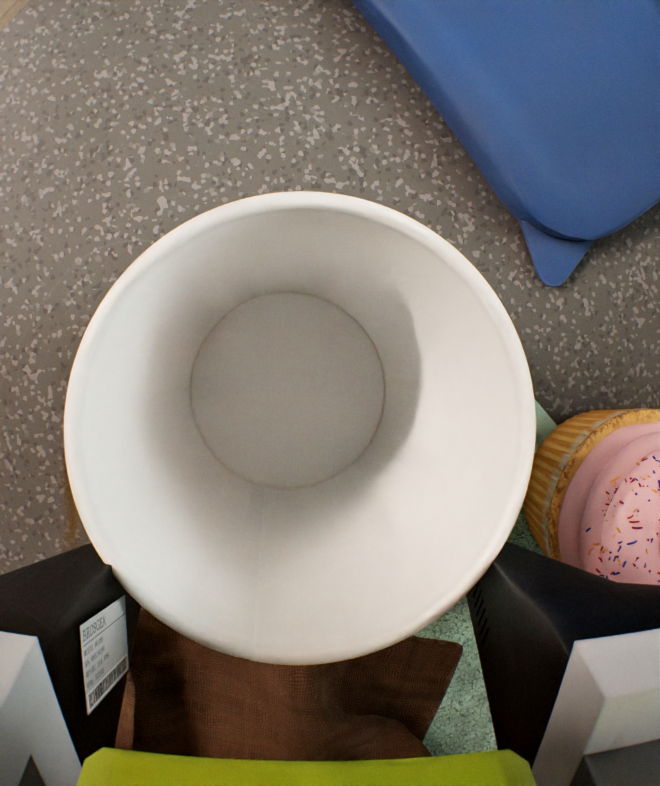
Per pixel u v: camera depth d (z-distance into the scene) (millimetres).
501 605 100
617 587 89
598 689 62
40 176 176
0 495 186
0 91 170
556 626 77
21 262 178
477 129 177
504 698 94
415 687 203
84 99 174
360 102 184
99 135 176
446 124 188
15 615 74
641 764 60
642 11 180
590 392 203
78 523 190
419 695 204
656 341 204
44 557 189
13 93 170
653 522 151
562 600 85
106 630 93
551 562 105
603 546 155
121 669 99
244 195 184
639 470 154
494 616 104
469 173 191
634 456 159
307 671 175
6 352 181
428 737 208
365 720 192
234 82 179
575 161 184
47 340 182
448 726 209
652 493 151
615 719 61
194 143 180
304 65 181
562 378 202
